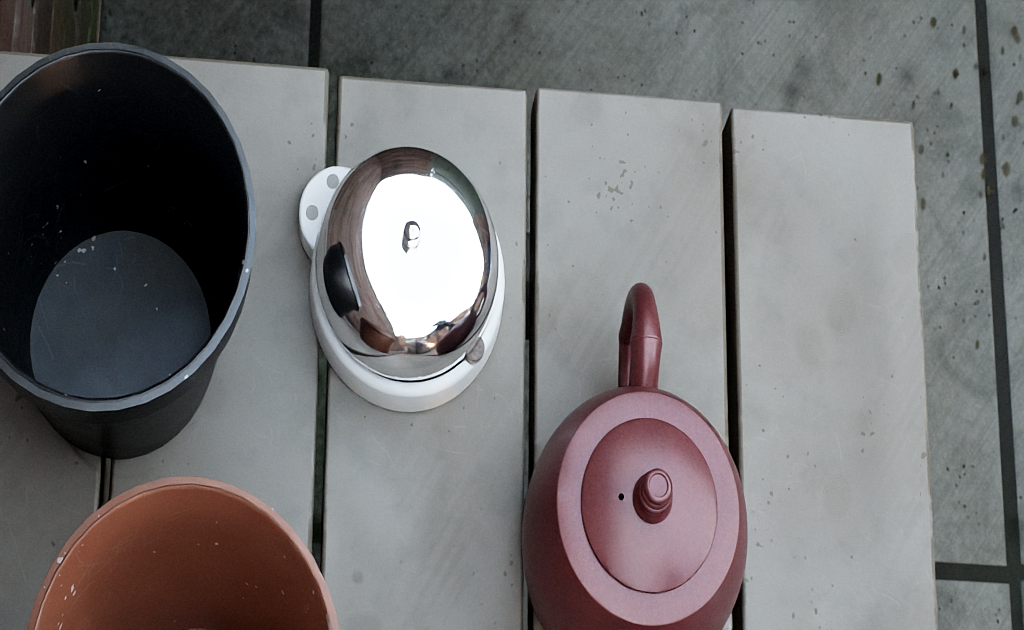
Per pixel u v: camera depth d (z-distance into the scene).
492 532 0.859
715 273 0.902
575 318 0.889
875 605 0.868
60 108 0.803
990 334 1.732
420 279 0.838
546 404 0.877
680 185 0.912
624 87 1.760
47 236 0.852
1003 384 1.722
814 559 0.870
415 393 0.856
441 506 0.860
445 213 0.847
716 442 0.815
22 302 0.847
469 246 0.845
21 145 0.801
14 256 0.830
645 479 0.786
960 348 1.726
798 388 0.891
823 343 0.898
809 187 0.918
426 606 0.848
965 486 1.693
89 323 0.864
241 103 0.901
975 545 1.680
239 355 0.869
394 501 0.859
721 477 0.811
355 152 0.900
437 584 0.851
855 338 0.900
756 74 1.776
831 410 0.890
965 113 1.787
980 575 1.674
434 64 1.748
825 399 0.891
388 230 0.842
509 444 0.871
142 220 0.870
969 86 1.794
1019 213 1.766
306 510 0.854
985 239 1.756
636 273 0.898
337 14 1.751
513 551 0.858
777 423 0.886
